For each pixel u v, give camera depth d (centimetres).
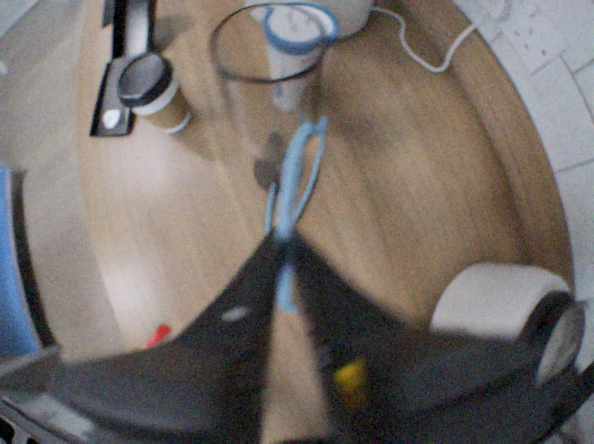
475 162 31.8
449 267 30.5
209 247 30.2
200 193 30.8
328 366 6.0
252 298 6.0
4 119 125.7
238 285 6.5
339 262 30.3
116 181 30.7
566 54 12.8
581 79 12.4
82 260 118.2
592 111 12.8
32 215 119.5
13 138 124.1
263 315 6.2
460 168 31.7
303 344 29.4
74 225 119.7
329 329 5.6
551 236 24.8
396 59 33.0
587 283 18.8
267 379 7.1
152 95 21.4
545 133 22.0
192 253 30.1
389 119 32.0
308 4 18.8
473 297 23.2
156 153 31.1
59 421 58.7
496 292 20.4
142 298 29.5
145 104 21.8
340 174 31.2
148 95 21.2
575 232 20.8
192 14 33.4
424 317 29.9
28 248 117.5
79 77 32.2
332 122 31.8
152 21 28.6
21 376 107.2
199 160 31.1
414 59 33.1
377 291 30.1
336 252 30.4
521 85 22.6
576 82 13.4
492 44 23.6
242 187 30.9
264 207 30.7
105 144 31.2
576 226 20.4
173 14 33.4
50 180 121.7
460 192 31.4
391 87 32.5
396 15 33.3
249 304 5.8
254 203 30.8
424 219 31.0
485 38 24.1
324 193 31.0
